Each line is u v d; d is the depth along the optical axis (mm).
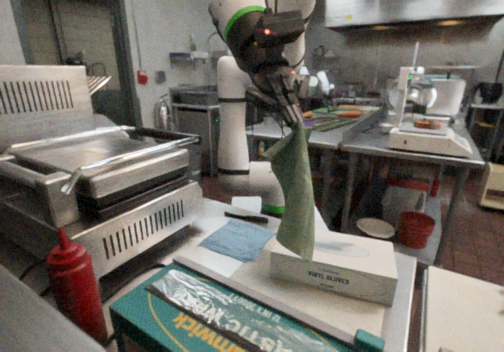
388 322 501
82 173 528
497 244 2330
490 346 438
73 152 691
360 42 5160
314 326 344
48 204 506
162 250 702
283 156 502
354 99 4835
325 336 337
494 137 4019
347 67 5394
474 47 4371
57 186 511
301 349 321
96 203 546
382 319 507
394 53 4936
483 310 504
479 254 2201
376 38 5012
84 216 574
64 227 533
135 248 624
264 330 345
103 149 719
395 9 3850
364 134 2071
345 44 5298
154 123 3554
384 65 5067
